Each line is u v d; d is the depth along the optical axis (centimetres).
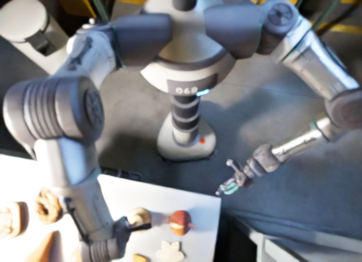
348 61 175.0
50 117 21.0
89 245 28.2
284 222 130.9
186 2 36.2
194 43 38.0
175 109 79.7
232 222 97.2
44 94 21.0
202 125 136.2
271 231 95.3
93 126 23.8
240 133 160.9
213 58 39.4
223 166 154.6
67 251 64.3
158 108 167.9
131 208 67.1
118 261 63.2
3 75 179.2
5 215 63.5
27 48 126.0
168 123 137.1
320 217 144.0
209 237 64.4
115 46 40.6
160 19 37.8
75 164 22.9
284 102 166.7
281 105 166.1
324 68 40.1
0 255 64.4
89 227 27.5
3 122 167.9
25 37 117.9
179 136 112.7
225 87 171.4
